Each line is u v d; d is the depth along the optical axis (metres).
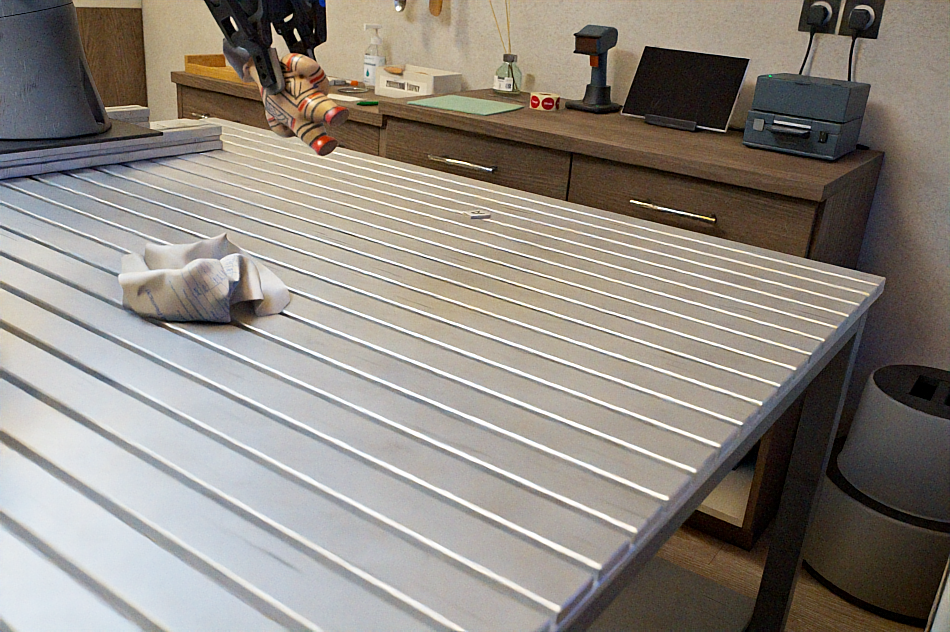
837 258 1.752
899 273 1.916
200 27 2.976
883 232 1.912
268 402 0.681
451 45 2.421
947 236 1.843
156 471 0.580
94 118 1.352
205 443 0.618
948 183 1.816
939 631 0.737
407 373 0.748
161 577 0.484
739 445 0.763
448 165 1.947
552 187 1.810
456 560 0.523
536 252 1.100
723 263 1.119
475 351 0.802
